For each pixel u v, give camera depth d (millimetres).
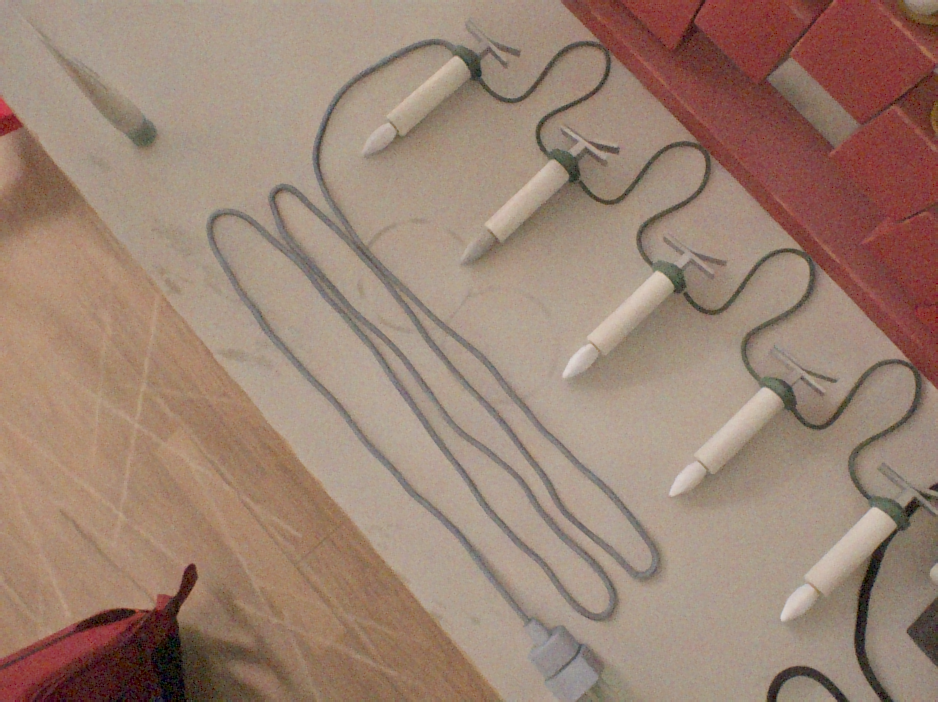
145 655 925
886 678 409
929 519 423
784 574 418
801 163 434
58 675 829
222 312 440
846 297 444
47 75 463
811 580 406
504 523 422
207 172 453
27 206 1278
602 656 411
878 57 312
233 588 1180
